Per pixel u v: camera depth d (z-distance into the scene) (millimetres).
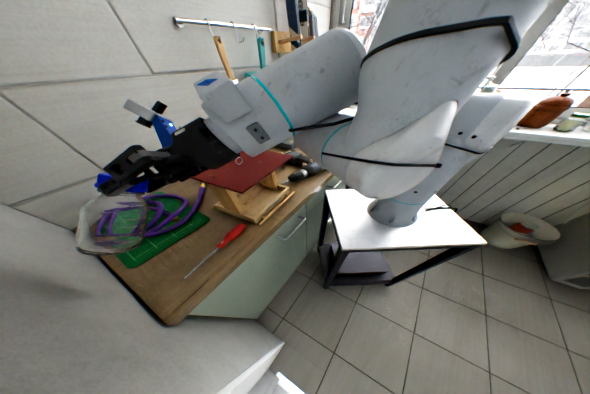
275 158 455
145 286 365
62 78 380
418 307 986
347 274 959
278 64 185
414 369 792
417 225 549
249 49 677
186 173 260
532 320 918
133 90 476
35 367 140
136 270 394
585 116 712
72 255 365
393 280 972
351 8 921
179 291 354
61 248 365
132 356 210
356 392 745
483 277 1101
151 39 458
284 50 785
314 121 228
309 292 1069
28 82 351
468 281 1084
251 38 663
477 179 1200
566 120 751
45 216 455
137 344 234
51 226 447
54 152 418
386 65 136
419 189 422
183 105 587
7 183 386
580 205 1035
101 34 393
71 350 171
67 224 496
